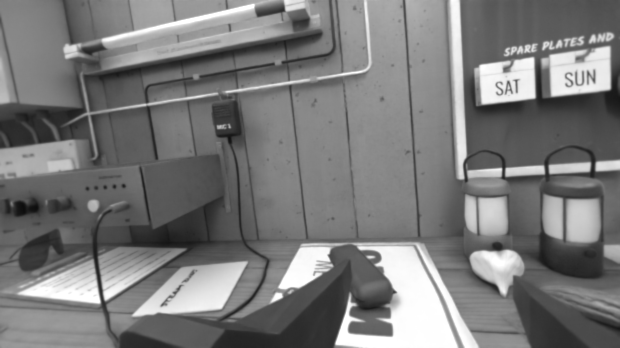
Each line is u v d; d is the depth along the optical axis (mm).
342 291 104
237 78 633
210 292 442
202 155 642
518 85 464
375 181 589
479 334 304
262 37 569
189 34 635
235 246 636
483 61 502
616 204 501
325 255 532
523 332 301
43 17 648
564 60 447
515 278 91
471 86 512
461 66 507
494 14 489
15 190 484
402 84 553
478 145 522
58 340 369
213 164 625
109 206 412
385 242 570
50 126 707
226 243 661
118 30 675
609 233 510
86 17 689
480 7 492
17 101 586
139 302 442
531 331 81
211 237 694
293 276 467
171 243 702
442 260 472
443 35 525
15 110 657
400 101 558
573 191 374
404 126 562
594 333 62
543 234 422
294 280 454
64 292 495
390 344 298
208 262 565
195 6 624
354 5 553
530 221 535
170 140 682
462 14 500
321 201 620
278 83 592
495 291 374
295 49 589
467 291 381
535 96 492
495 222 425
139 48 667
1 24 572
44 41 646
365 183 594
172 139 681
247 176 651
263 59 606
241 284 464
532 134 501
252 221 663
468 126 522
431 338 300
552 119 491
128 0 660
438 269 449
